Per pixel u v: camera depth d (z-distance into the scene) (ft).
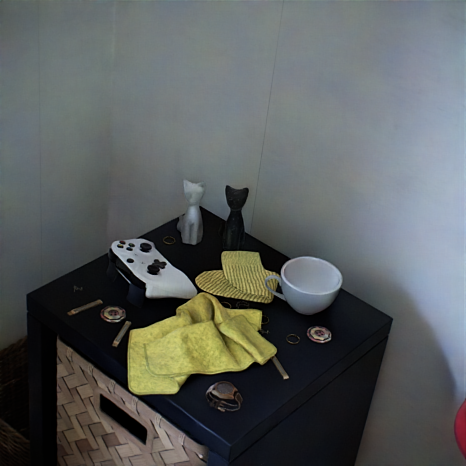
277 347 4.509
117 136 6.120
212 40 5.227
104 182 6.337
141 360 4.319
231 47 5.151
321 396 4.509
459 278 4.711
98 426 4.695
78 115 5.844
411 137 4.582
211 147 5.562
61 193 6.052
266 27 4.931
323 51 4.742
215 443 4.023
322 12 4.655
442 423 5.161
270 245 5.542
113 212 6.468
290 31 4.835
